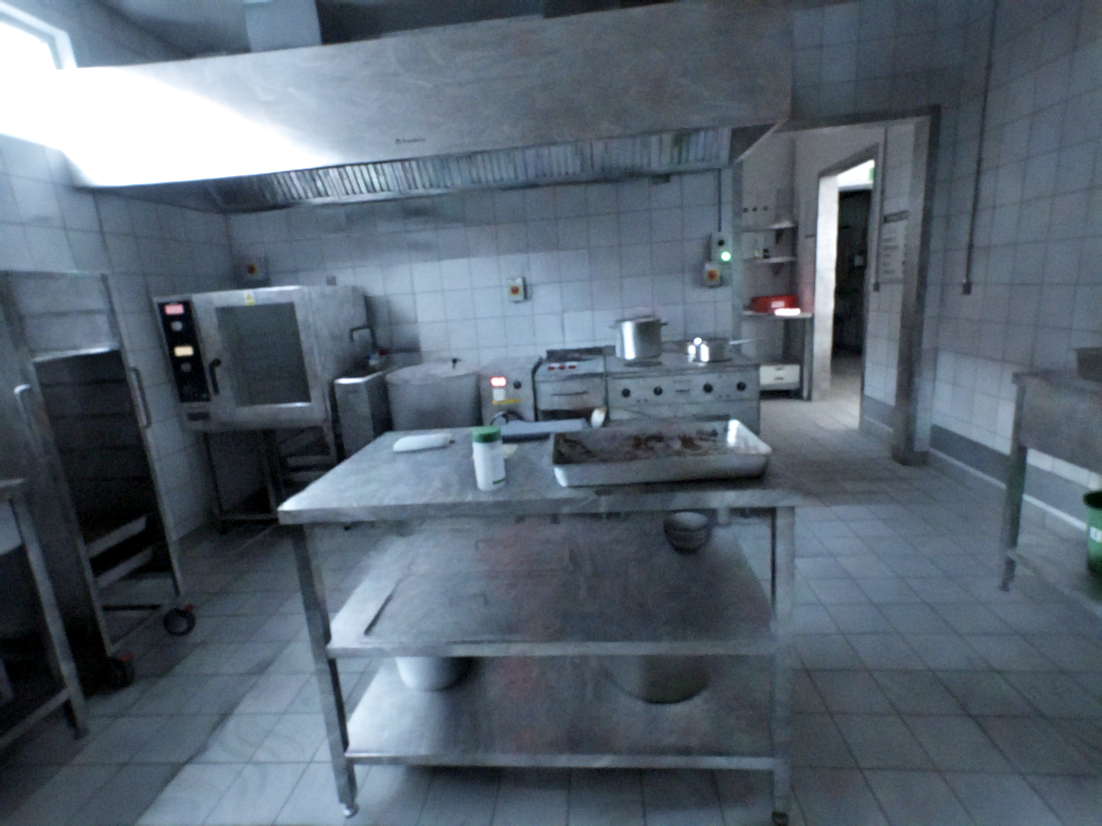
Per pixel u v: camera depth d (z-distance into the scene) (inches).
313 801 62.90
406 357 154.26
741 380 116.06
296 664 86.60
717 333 145.66
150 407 122.33
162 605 93.27
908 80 129.46
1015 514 88.64
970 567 99.41
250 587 111.44
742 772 62.27
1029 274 111.05
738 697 62.33
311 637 55.79
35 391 74.00
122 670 83.78
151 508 92.69
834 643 82.04
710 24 92.54
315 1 118.58
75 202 108.12
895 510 123.64
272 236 149.90
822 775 61.31
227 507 144.67
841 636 83.46
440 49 96.80
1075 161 99.86
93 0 115.35
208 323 122.80
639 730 58.81
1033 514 113.03
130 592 113.57
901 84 129.75
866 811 57.13
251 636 95.09
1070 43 100.18
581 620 56.92
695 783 61.33
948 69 128.39
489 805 60.59
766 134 105.09
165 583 116.06
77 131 105.28
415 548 75.20
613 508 49.49
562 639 54.14
